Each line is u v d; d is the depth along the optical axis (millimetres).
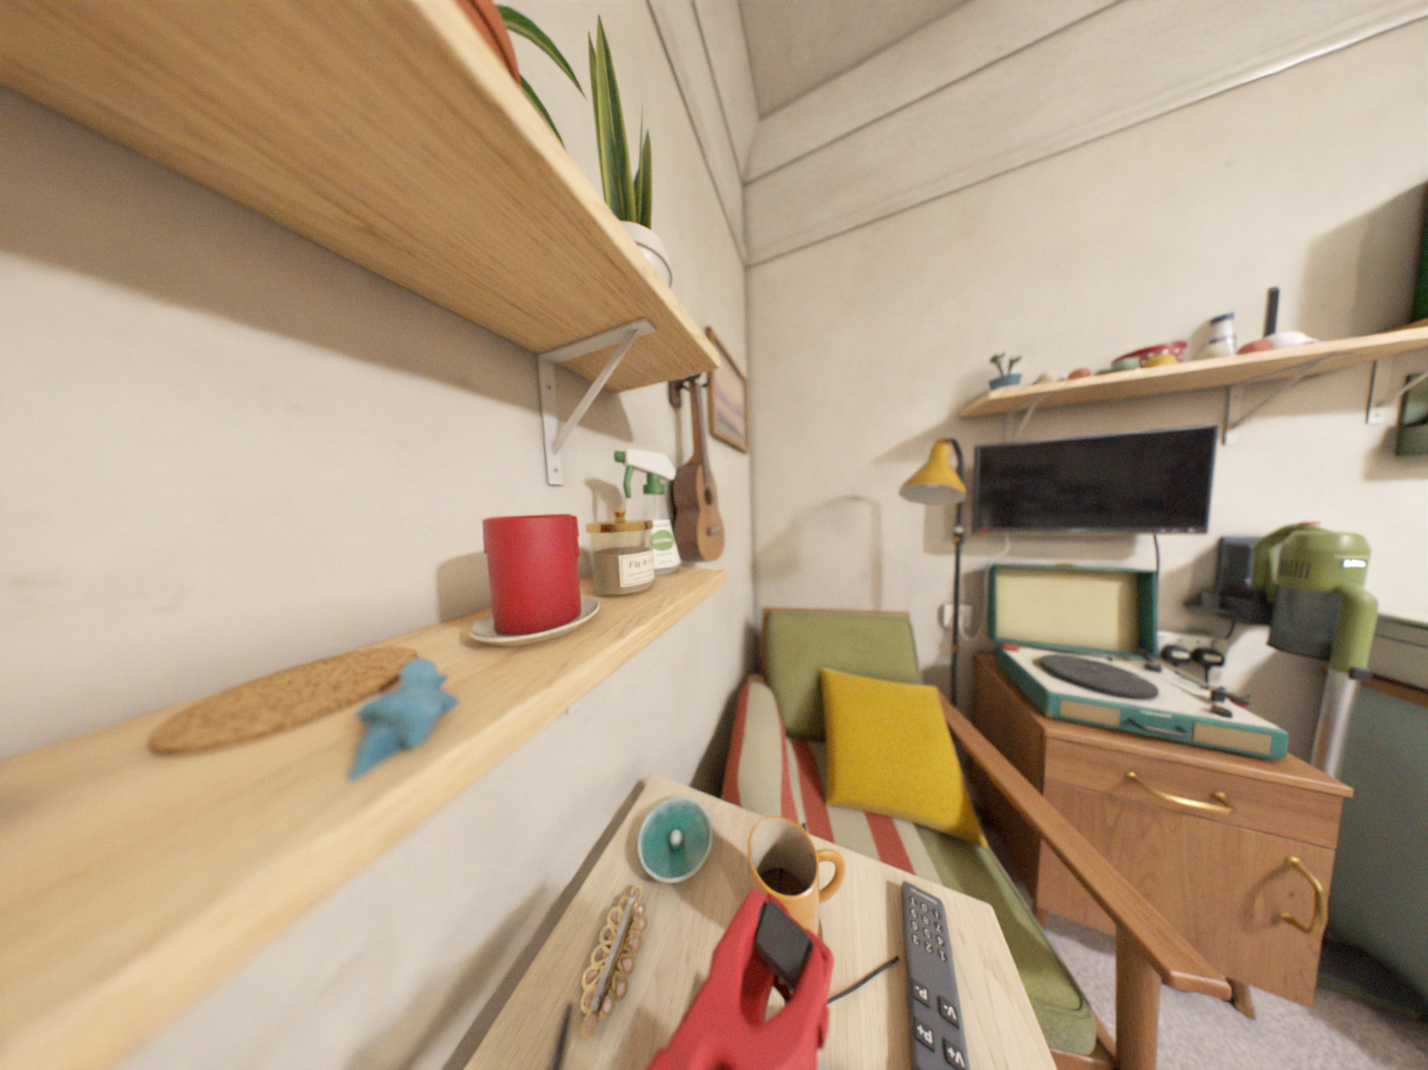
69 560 144
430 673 151
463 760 128
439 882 279
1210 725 634
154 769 122
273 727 138
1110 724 697
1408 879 675
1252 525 824
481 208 192
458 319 295
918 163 1037
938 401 1075
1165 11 803
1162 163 828
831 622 1054
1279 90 746
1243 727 616
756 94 1063
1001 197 962
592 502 461
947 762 756
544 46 228
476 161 167
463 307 283
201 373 174
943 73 977
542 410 378
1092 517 875
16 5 112
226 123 147
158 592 163
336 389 222
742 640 1245
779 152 1187
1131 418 894
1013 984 300
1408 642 679
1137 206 853
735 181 1181
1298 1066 606
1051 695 737
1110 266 883
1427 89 672
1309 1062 609
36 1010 62
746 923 198
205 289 176
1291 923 588
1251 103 763
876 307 1124
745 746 756
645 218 391
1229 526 840
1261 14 746
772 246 1230
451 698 155
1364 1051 619
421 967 266
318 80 134
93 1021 64
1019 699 826
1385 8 672
